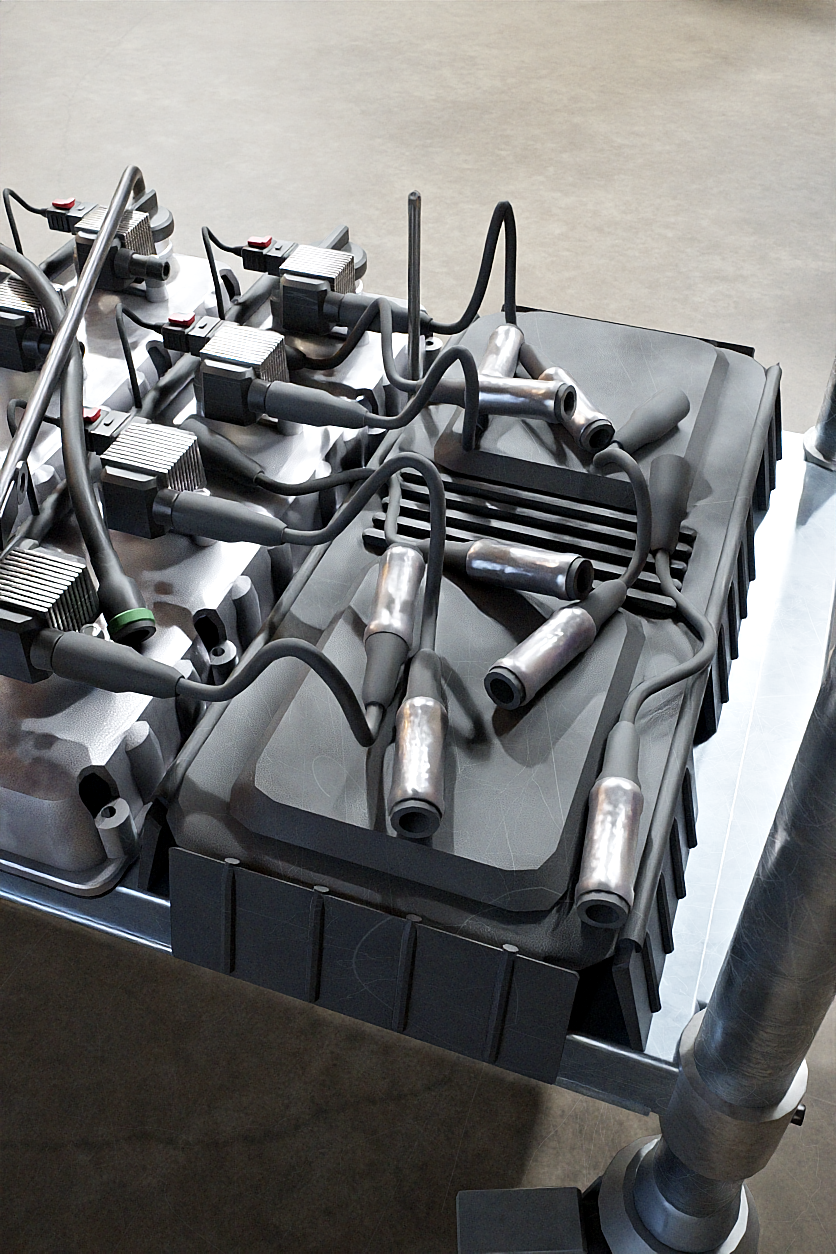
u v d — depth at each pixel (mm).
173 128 1998
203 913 508
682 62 2248
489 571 581
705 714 621
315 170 1877
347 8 2472
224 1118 779
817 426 804
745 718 635
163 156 1913
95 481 681
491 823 488
